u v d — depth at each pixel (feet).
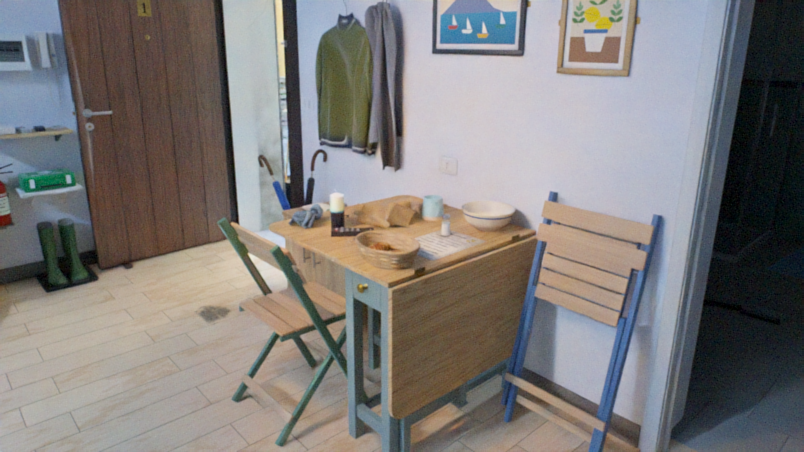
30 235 11.489
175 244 13.143
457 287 6.433
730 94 6.107
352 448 6.828
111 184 11.862
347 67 9.711
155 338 9.320
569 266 6.757
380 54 8.605
